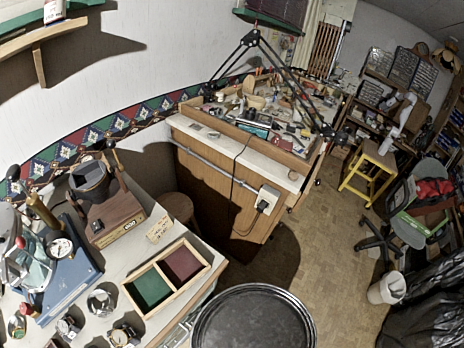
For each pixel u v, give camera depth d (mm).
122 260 345
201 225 1229
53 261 250
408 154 1725
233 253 1180
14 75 183
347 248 1355
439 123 1404
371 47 1624
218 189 852
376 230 1377
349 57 1976
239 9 699
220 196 875
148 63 562
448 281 472
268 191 623
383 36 1515
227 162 713
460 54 748
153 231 388
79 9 247
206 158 780
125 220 369
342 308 959
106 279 301
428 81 1266
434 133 1451
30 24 146
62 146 423
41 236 285
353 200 1811
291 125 861
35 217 333
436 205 823
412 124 1656
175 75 700
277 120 892
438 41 974
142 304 280
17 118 245
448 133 1324
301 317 467
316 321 899
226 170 743
